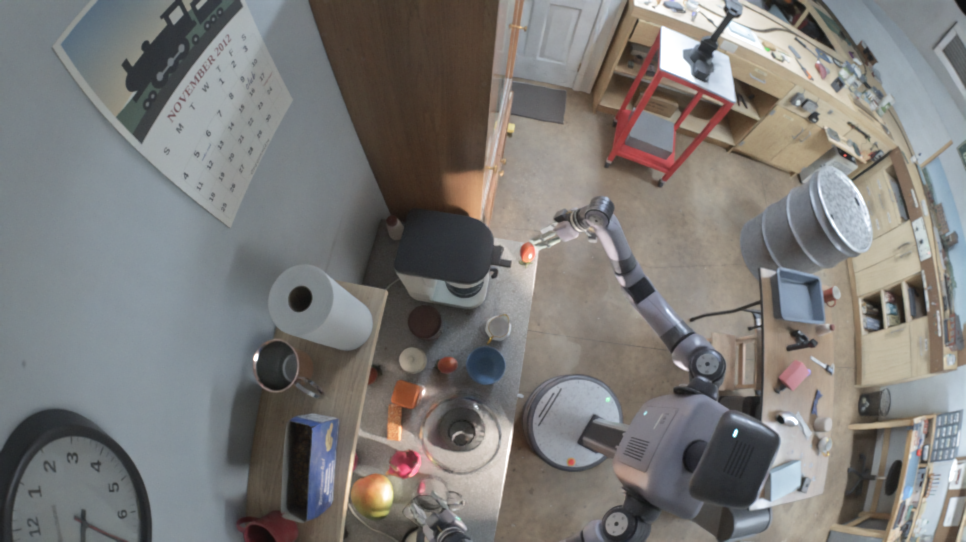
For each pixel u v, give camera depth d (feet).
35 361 0.422
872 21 6.642
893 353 5.939
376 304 2.387
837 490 6.184
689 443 2.286
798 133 7.407
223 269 1.634
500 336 3.936
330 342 1.874
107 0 0.398
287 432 1.721
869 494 5.966
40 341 0.464
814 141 7.424
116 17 0.495
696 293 7.595
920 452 3.955
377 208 4.102
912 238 5.672
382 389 3.664
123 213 0.896
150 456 1.033
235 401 1.820
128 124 0.796
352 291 2.399
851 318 7.866
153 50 0.775
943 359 3.975
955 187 4.501
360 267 3.894
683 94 9.134
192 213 1.324
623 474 2.651
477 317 4.008
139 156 0.918
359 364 2.251
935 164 5.334
